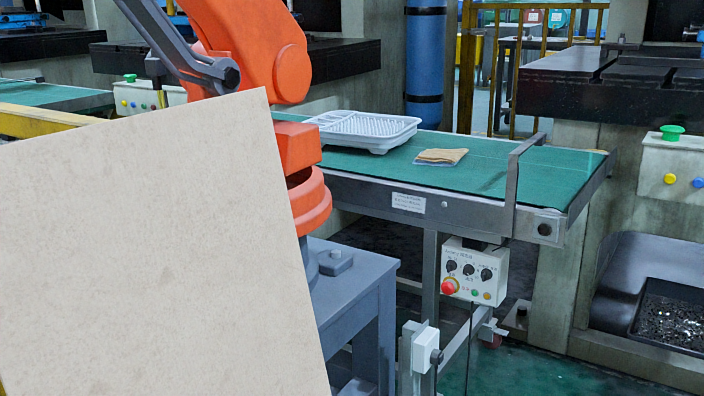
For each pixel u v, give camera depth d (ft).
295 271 3.391
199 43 4.634
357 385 5.284
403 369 4.949
